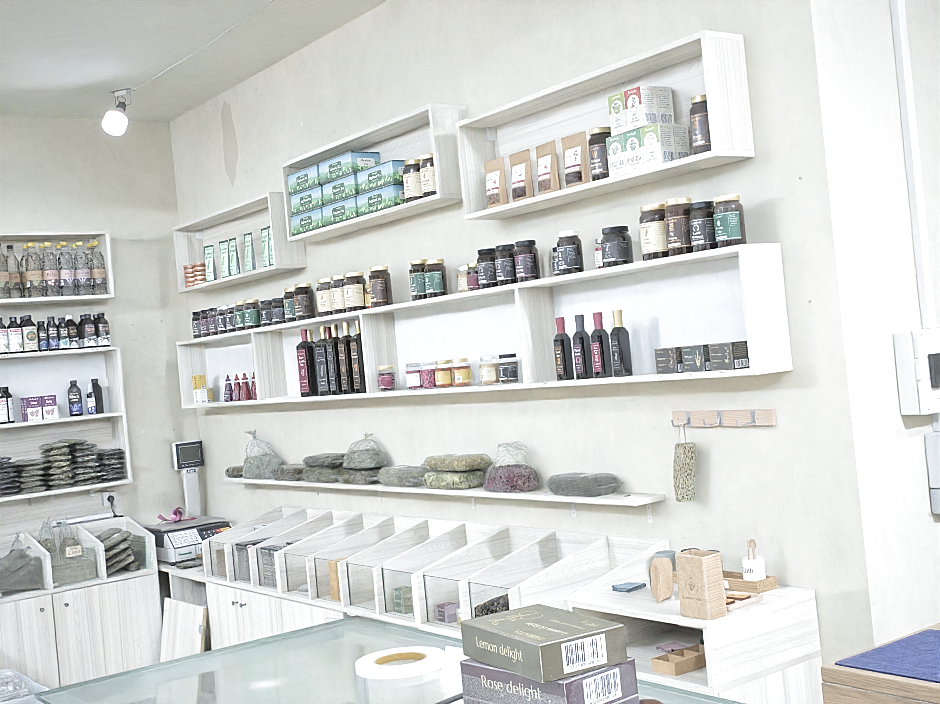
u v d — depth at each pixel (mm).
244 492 6388
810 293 3361
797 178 3368
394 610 4496
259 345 5824
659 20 3746
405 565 4563
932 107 3616
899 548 3372
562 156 4143
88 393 6440
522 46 4285
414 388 4758
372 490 5333
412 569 4580
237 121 6139
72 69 5541
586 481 3973
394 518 5161
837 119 3331
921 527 3442
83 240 6478
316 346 5330
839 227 3305
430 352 4876
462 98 4593
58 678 5819
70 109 6308
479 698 1336
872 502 3312
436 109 4491
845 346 3286
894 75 3508
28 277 6134
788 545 3487
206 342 6587
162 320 6724
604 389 4069
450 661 1711
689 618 3212
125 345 6587
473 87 4532
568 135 4111
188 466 6662
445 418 4838
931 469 3461
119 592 6025
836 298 3292
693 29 3636
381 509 5283
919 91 3580
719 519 3694
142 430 6613
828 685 2649
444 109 4513
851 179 3352
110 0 4620
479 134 4403
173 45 5307
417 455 5022
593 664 1262
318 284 5288
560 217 4187
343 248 5384
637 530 3989
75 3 4616
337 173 5067
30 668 5745
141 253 6677
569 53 4089
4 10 4621
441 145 4494
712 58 3397
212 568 5764
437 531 4903
